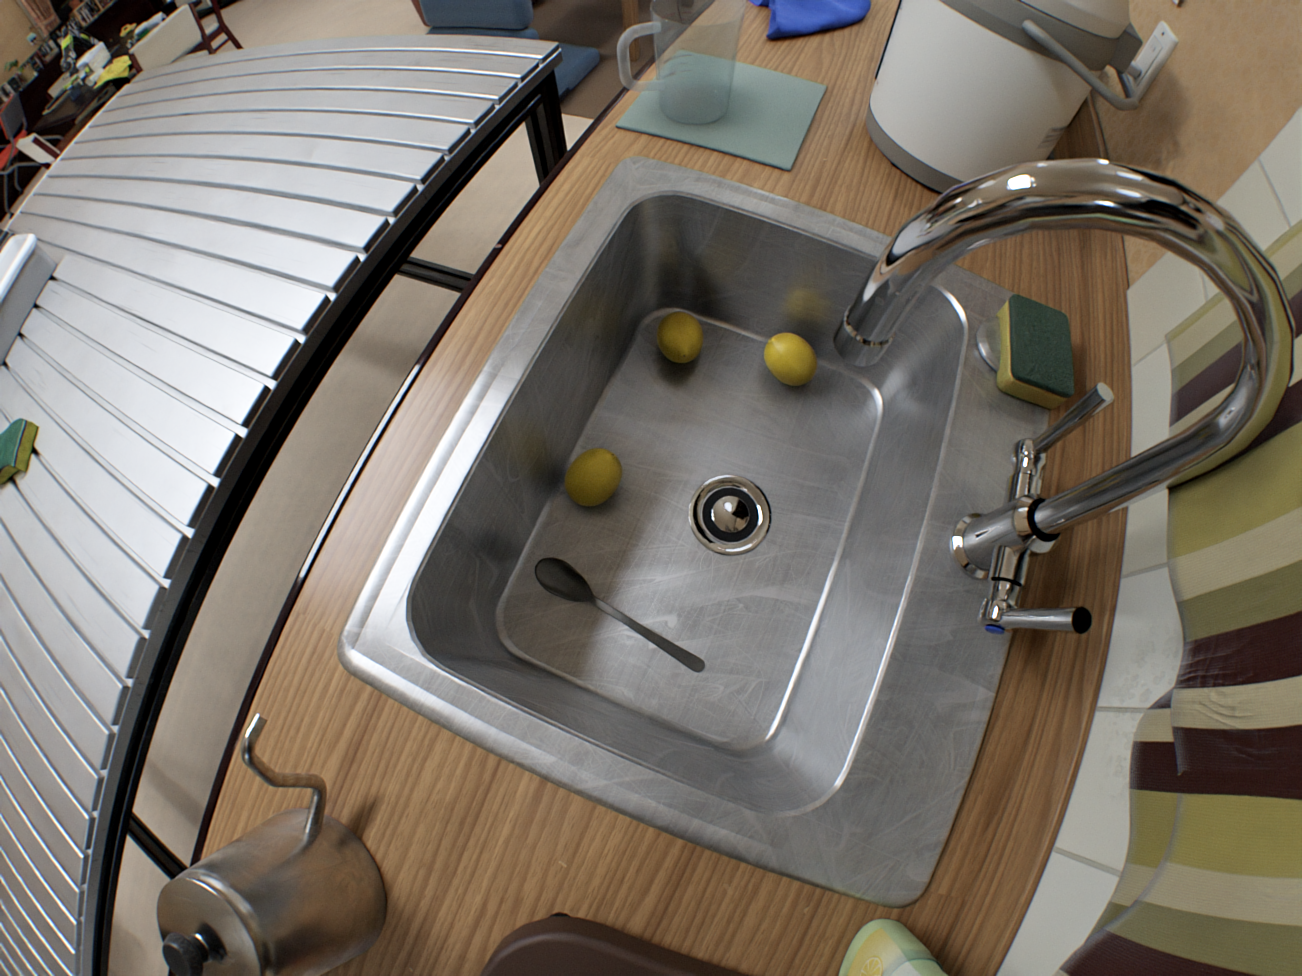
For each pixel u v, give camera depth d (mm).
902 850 319
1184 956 89
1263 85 165
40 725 333
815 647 510
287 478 1325
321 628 370
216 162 538
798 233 468
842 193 481
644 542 559
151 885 990
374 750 345
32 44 1421
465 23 1332
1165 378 308
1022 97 335
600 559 555
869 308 203
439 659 372
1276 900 72
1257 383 121
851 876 315
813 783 362
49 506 400
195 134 583
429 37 593
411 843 327
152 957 913
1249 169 202
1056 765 294
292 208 493
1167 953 97
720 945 307
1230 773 126
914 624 364
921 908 308
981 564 356
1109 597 309
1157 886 132
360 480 402
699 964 289
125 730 359
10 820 296
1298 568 111
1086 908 206
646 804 333
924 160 452
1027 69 308
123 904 957
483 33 1370
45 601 370
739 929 310
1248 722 121
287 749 344
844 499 569
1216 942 82
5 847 284
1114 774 242
